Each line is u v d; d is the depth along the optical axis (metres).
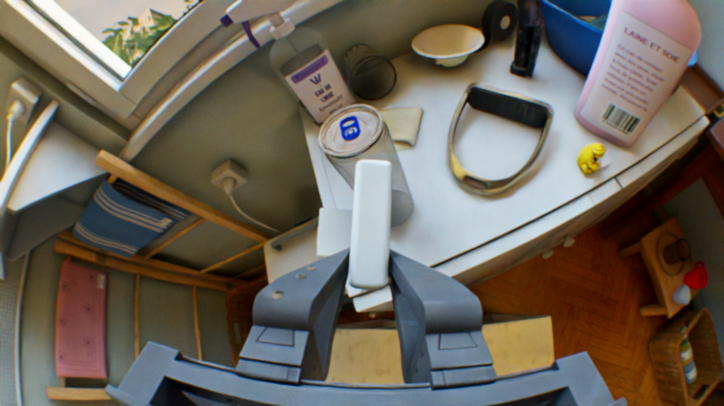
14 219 0.191
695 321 0.321
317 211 0.901
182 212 0.604
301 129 0.547
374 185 0.122
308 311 0.069
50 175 0.225
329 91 0.356
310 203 0.840
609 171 0.223
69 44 0.164
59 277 0.400
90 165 0.323
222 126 0.461
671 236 0.475
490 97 0.282
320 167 0.386
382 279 0.116
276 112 0.482
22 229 0.234
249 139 0.520
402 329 0.101
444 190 0.300
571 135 0.258
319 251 0.192
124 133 0.373
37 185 0.195
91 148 0.329
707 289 0.349
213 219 0.620
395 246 0.297
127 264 0.652
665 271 0.454
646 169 0.203
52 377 0.246
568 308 0.732
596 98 0.202
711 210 0.317
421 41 0.368
